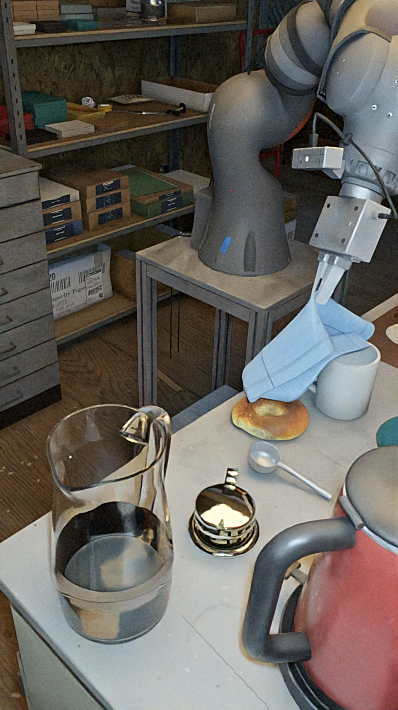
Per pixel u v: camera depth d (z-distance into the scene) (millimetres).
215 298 1499
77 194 2407
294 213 3384
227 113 1365
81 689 639
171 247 1672
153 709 551
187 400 2419
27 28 1963
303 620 552
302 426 857
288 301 1475
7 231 1911
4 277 1970
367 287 3293
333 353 860
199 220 1629
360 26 785
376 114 772
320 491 769
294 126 1408
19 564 675
